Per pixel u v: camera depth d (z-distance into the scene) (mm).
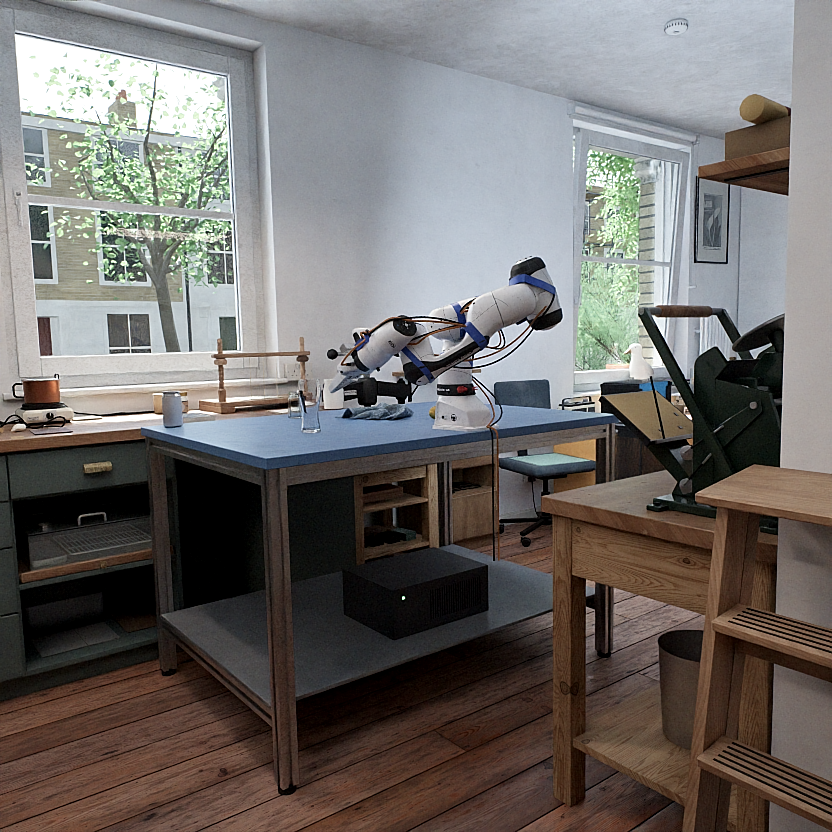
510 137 4564
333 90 3799
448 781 2026
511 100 4547
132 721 2389
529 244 4730
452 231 4340
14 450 2449
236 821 1877
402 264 4140
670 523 1573
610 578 1743
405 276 4159
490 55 4069
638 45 3976
